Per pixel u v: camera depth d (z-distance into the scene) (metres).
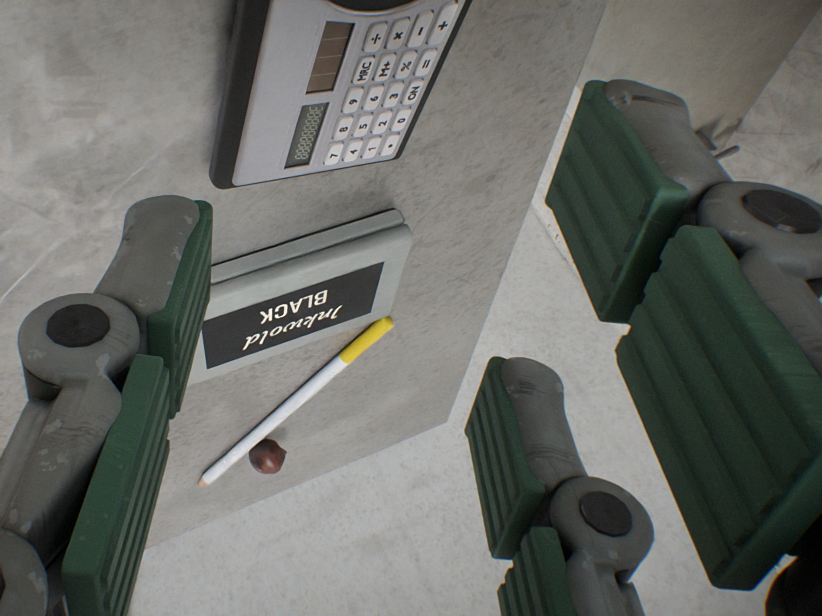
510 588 0.118
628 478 0.639
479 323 0.478
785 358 0.064
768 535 0.063
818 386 0.062
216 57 0.212
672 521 0.621
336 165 0.258
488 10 0.239
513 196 0.352
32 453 0.086
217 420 0.443
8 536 0.074
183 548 0.633
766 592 0.592
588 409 0.669
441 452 0.658
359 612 0.602
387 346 0.450
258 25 0.196
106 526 0.076
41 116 0.206
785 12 2.107
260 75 0.209
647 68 2.071
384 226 0.312
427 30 0.220
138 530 0.089
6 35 0.181
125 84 0.208
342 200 0.298
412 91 0.239
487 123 0.293
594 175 0.101
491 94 0.278
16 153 0.213
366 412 0.542
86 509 0.078
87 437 0.084
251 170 0.242
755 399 0.064
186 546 0.634
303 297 0.317
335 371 0.428
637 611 0.109
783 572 0.069
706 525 0.069
